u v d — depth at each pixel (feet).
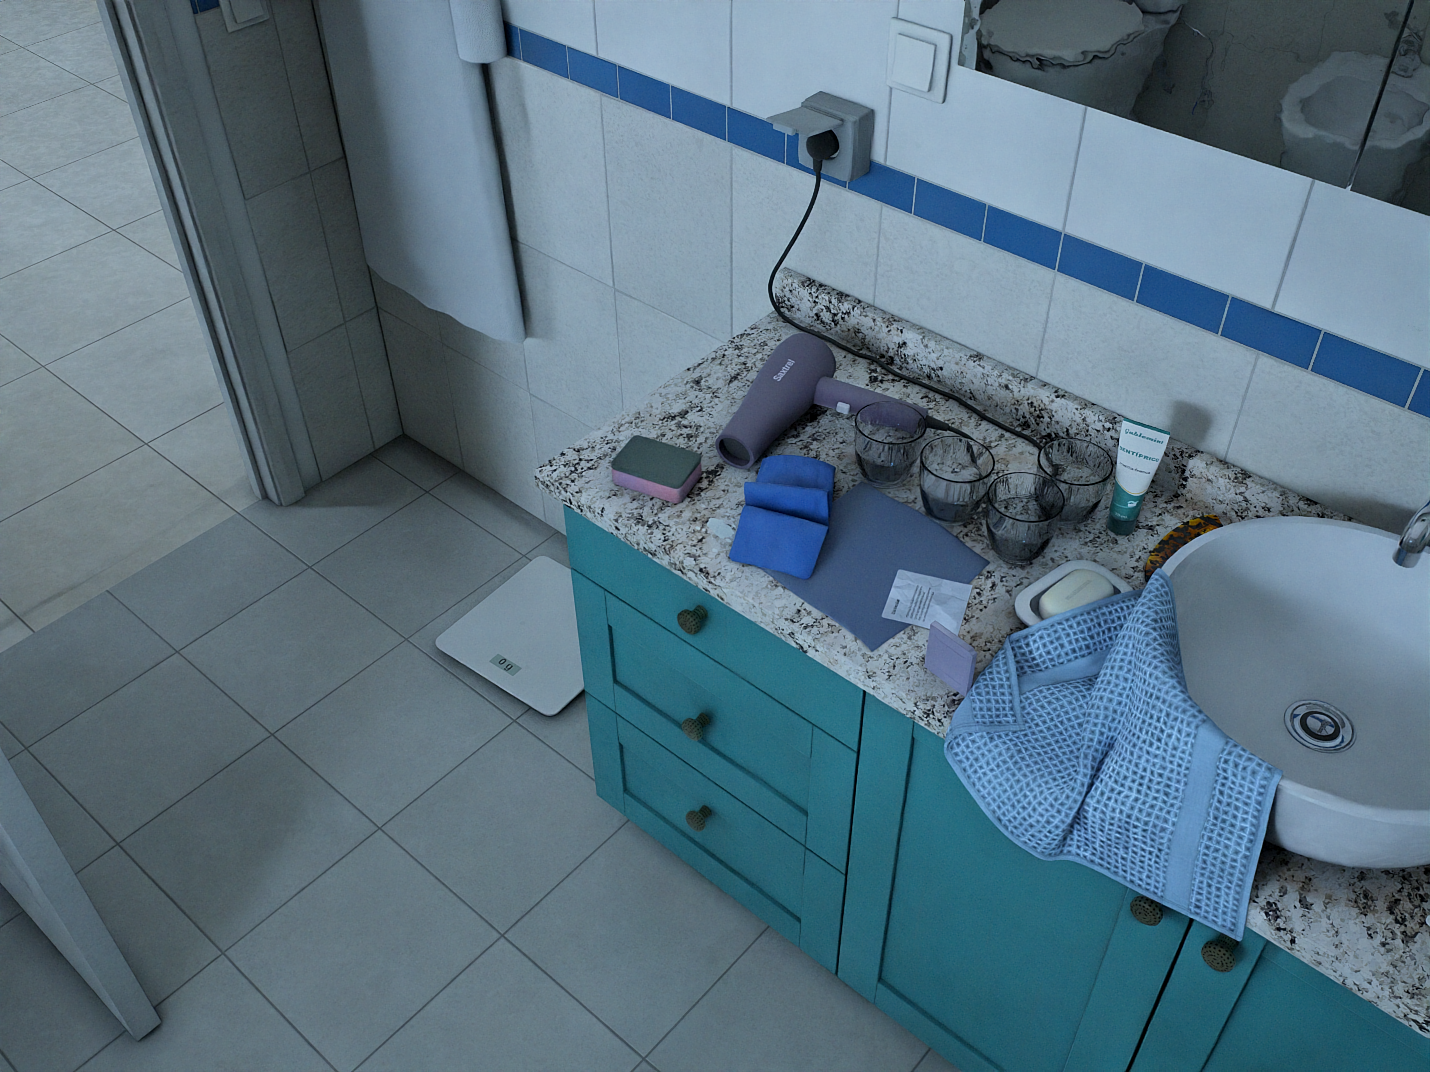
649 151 6.408
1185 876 4.038
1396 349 4.451
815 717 5.171
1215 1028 4.508
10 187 12.585
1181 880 4.058
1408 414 4.543
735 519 5.193
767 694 5.332
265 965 6.656
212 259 7.898
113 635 8.322
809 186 5.836
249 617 8.425
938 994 5.706
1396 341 4.437
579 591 5.933
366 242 8.287
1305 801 3.706
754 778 5.773
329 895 6.946
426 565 8.758
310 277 8.519
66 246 11.783
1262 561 4.598
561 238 7.244
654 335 7.140
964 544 5.070
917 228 5.551
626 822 7.263
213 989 6.564
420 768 7.544
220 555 8.847
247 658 8.170
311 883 7.000
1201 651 4.538
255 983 6.585
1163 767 3.986
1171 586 4.304
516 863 7.078
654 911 6.860
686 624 5.257
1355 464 4.773
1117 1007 4.828
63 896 5.573
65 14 15.663
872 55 5.252
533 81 6.714
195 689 7.990
